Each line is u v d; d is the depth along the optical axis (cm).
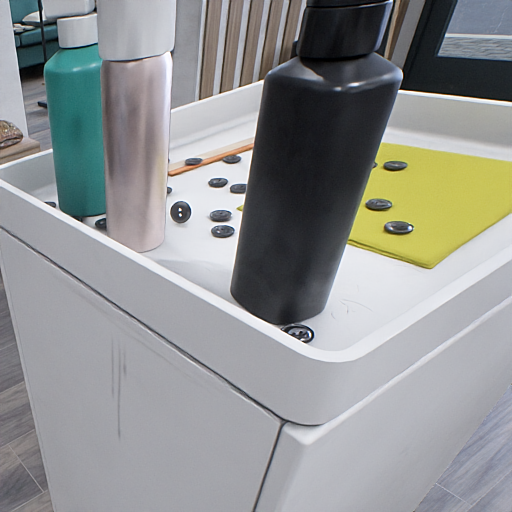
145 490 42.6
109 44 27.3
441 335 24.6
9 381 151.0
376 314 27.1
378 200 35.9
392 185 38.2
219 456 29.7
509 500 102.6
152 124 29.5
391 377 24.0
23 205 38.0
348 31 18.7
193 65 238.6
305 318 27.1
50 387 53.1
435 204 35.0
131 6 25.4
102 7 26.4
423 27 296.1
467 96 293.0
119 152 30.9
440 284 28.4
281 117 21.6
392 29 280.9
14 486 121.0
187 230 37.3
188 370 28.4
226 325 23.8
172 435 33.7
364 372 21.3
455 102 42.3
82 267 34.1
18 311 50.9
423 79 307.7
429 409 33.2
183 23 232.9
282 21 249.3
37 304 45.1
